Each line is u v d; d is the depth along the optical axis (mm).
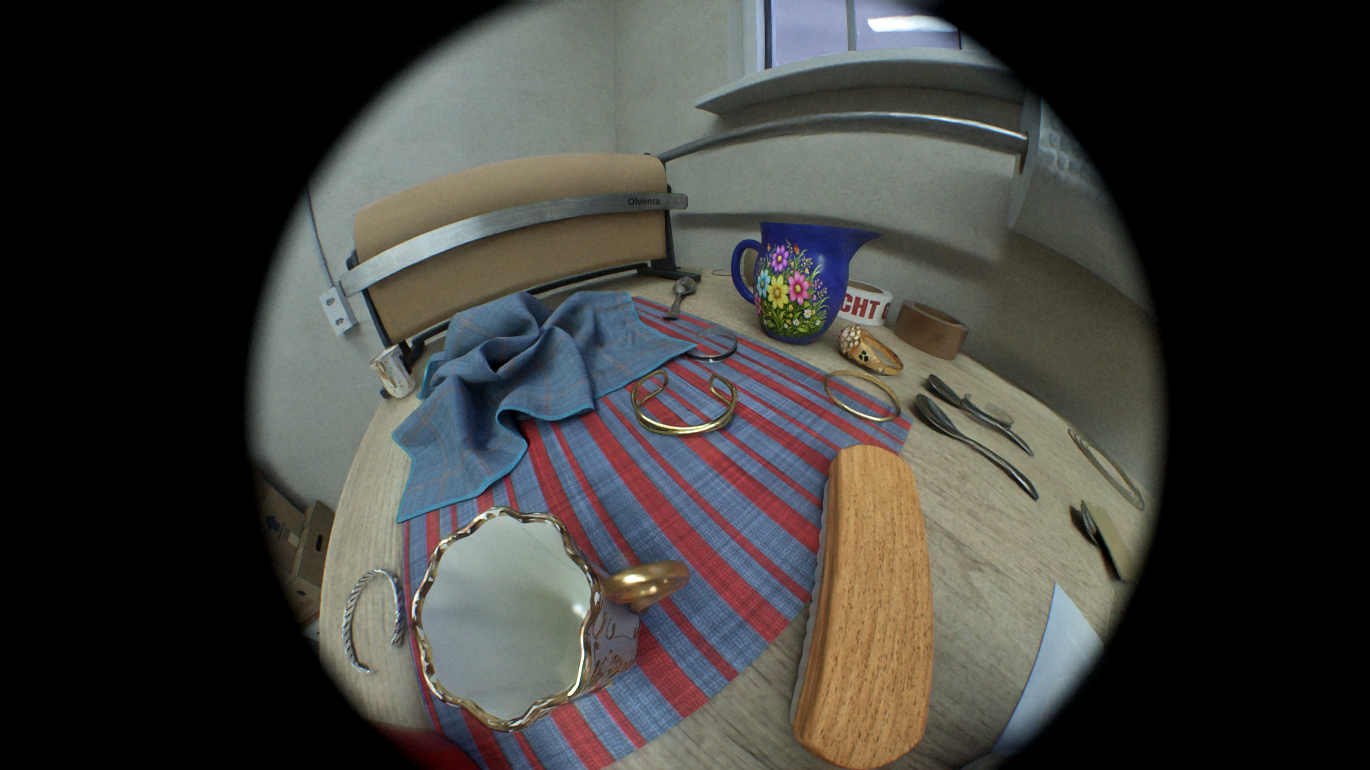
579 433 154
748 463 137
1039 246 132
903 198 256
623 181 305
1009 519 91
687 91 353
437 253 191
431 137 229
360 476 104
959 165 160
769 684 59
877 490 91
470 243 218
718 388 190
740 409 172
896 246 310
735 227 530
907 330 279
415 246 157
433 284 208
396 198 114
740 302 370
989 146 107
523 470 129
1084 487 85
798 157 331
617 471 132
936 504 110
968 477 120
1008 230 159
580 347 205
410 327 208
